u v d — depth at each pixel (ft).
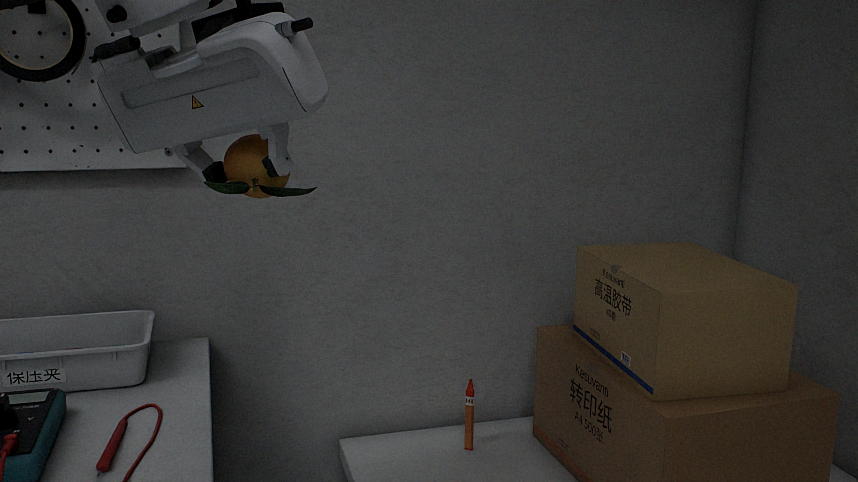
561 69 3.498
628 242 3.779
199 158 2.176
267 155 2.105
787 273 3.590
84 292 3.132
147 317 3.099
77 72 2.918
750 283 2.737
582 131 3.590
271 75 1.853
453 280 3.566
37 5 2.829
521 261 3.642
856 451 3.251
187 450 2.317
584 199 3.665
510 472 3.254
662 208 3.792
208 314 3.289
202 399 2.674
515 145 3.513
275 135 1.991
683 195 3.810
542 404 3.469
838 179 3.274
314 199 3.311
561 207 3.641
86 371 2.701
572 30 3.474
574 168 3.617
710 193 3.850
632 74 3.599
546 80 3.489
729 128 3.803
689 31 3.634
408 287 3.513
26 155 2.929
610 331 3.005
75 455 2.279
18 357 2.611
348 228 3.379
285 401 3.464
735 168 3.860
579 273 3.284
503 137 3.489
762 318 2.715
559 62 3.488
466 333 3.641
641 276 2.814
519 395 3.789
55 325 3.019
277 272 3.333
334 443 3.572
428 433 3.595
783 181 3.586
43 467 2.174
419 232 3.473
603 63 3.548
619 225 3.746
